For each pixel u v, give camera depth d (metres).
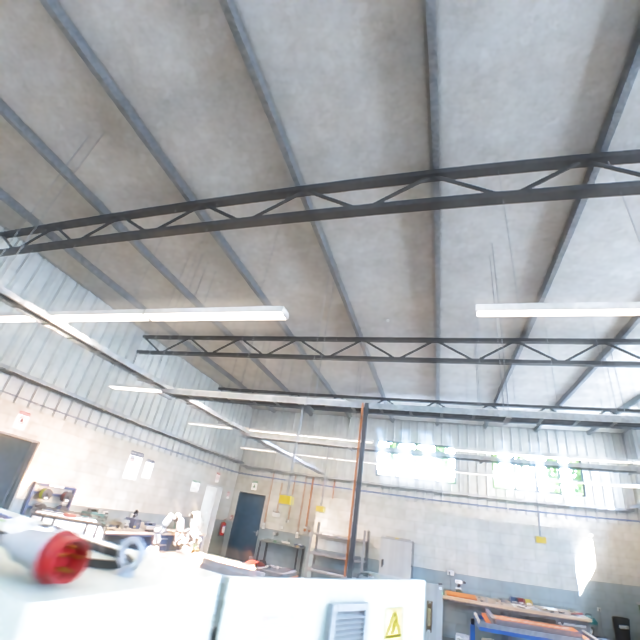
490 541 6.571
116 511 7.459
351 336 6.959
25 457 6.053
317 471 10.696
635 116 2.730
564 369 6.824
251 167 3.819
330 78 2.899
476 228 4.084
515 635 3.938
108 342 7.372
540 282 4.721
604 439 9.749
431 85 2.734
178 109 3.333
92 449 6.964
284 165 3.735
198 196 4.307
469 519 6.848
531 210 3.735
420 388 8.877
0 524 0.759
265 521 11.208
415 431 11.358
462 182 3.247
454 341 6.181
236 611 0.747
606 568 8.367
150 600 0.551
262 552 10.768
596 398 7.831
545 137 3.030
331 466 11.524
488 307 2.539
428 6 2.289
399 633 1.054
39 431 5.978
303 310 6.357
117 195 4.483
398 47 2.621
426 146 3.302
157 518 8.597
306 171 3.762
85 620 0.441
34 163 4.177
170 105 3.306
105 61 3.003
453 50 2.577
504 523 6.653
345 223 4.345
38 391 5.980
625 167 3.124
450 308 5.599
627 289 4.549
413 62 2.696
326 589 0.919
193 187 4.189
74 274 6.465
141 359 8.229
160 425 8.739
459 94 2.848
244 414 12.682
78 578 0.510
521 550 6.365
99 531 4.940
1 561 0.500
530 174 3.370
